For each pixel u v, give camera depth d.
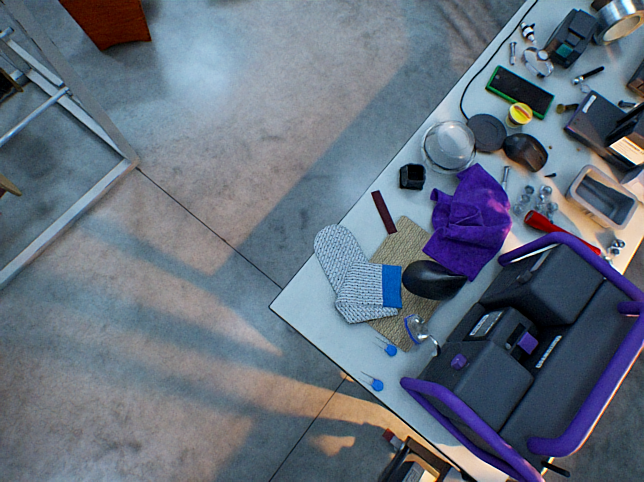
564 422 0.570
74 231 1.661
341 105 1.939
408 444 1.397
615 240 0.871
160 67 1.901
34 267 1.608
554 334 0.641
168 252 1.675
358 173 1.853
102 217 1.687
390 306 0.773
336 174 1.841
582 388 0.586
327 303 0.783
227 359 1.586
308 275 0.794
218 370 1.572
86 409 1.493
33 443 1.448
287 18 2.044
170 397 1.530
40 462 1.435
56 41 1.885
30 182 1.697
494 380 0.578
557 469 0.519
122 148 1.605
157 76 1.887
